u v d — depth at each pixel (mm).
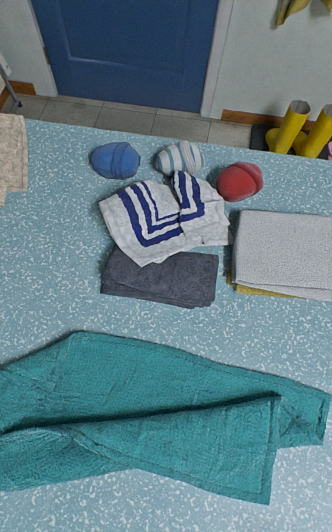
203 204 539
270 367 475
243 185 555
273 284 500
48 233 560
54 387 451
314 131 1572
